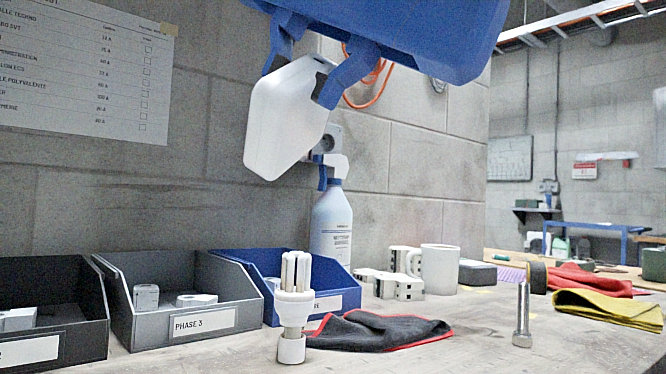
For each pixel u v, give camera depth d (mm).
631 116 3474
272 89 232
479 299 765
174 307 586
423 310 661
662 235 2944
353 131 973
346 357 441
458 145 1263
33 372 364
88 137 615
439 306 694
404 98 1095
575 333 578
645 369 454
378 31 228
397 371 411
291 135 259
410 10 221
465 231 1289
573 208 3777
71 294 580
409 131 1109
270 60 266
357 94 981
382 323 499
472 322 606
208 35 738
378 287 732
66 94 597
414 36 218
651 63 3391
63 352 376
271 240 825
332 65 266
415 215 1126
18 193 561
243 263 599
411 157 1114
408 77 1106
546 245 3736
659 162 3063
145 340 428
